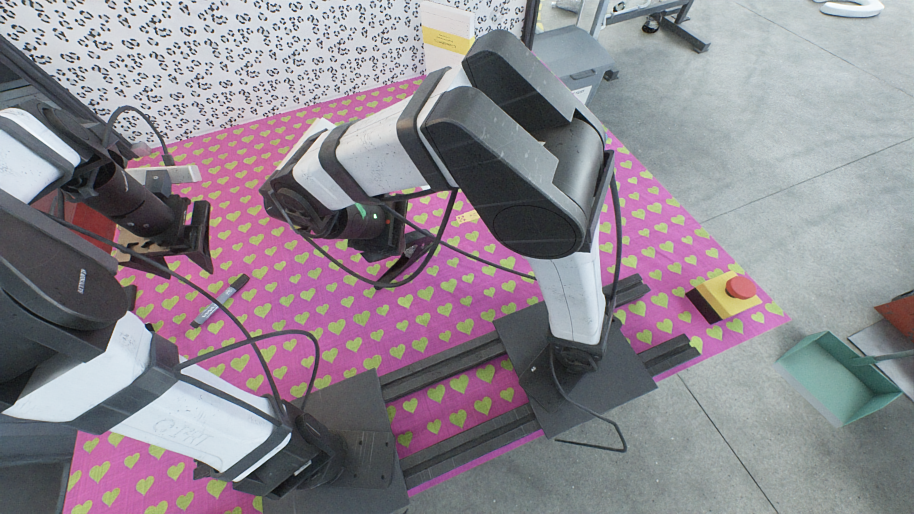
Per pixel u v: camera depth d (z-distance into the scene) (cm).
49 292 17.2
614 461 112.1
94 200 35.9
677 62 225.6
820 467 108.5
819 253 147.7
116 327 21.5
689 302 58.6
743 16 251.3
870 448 110.5
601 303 33.7
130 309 62.5
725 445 112.9
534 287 61.5
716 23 248.2
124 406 21.7
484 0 86.9
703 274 61.2
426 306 60.6
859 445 111.0
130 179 38.4
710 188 169.3
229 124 89.2
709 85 211.4
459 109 15.2
